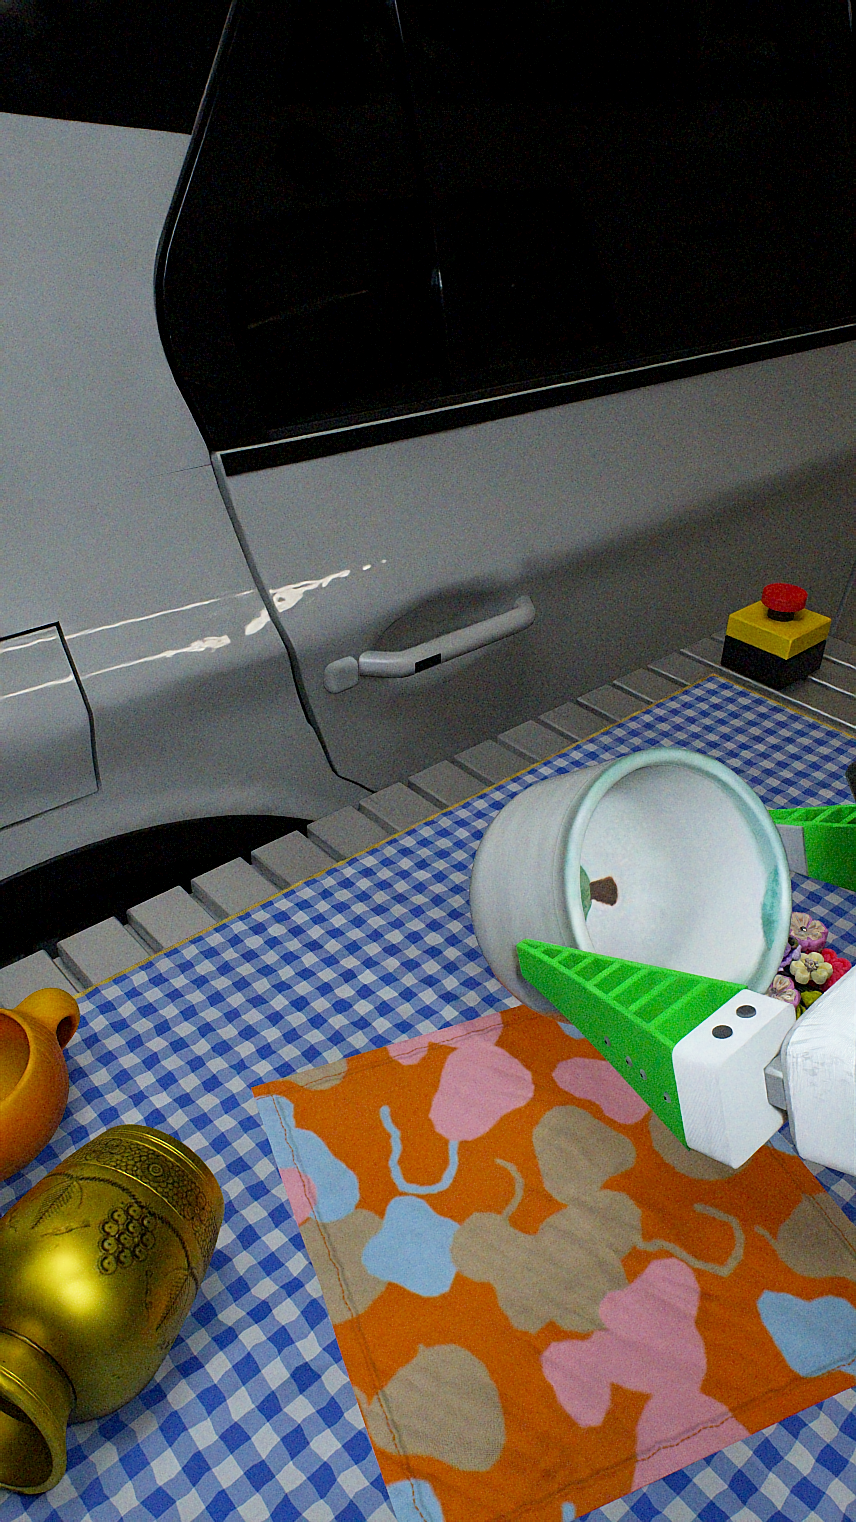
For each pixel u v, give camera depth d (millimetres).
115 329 787
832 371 1330
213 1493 443
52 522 789
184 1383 474
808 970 671
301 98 2038
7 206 734
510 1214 550
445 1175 567
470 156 6636
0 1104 523
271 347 1019
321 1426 465
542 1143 585
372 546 948
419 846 805
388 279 2168
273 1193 559
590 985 274
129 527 822
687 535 1219
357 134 2026
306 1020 659
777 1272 525
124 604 825
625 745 926
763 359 1242
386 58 7776
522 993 338
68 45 736
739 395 1227
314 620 914
